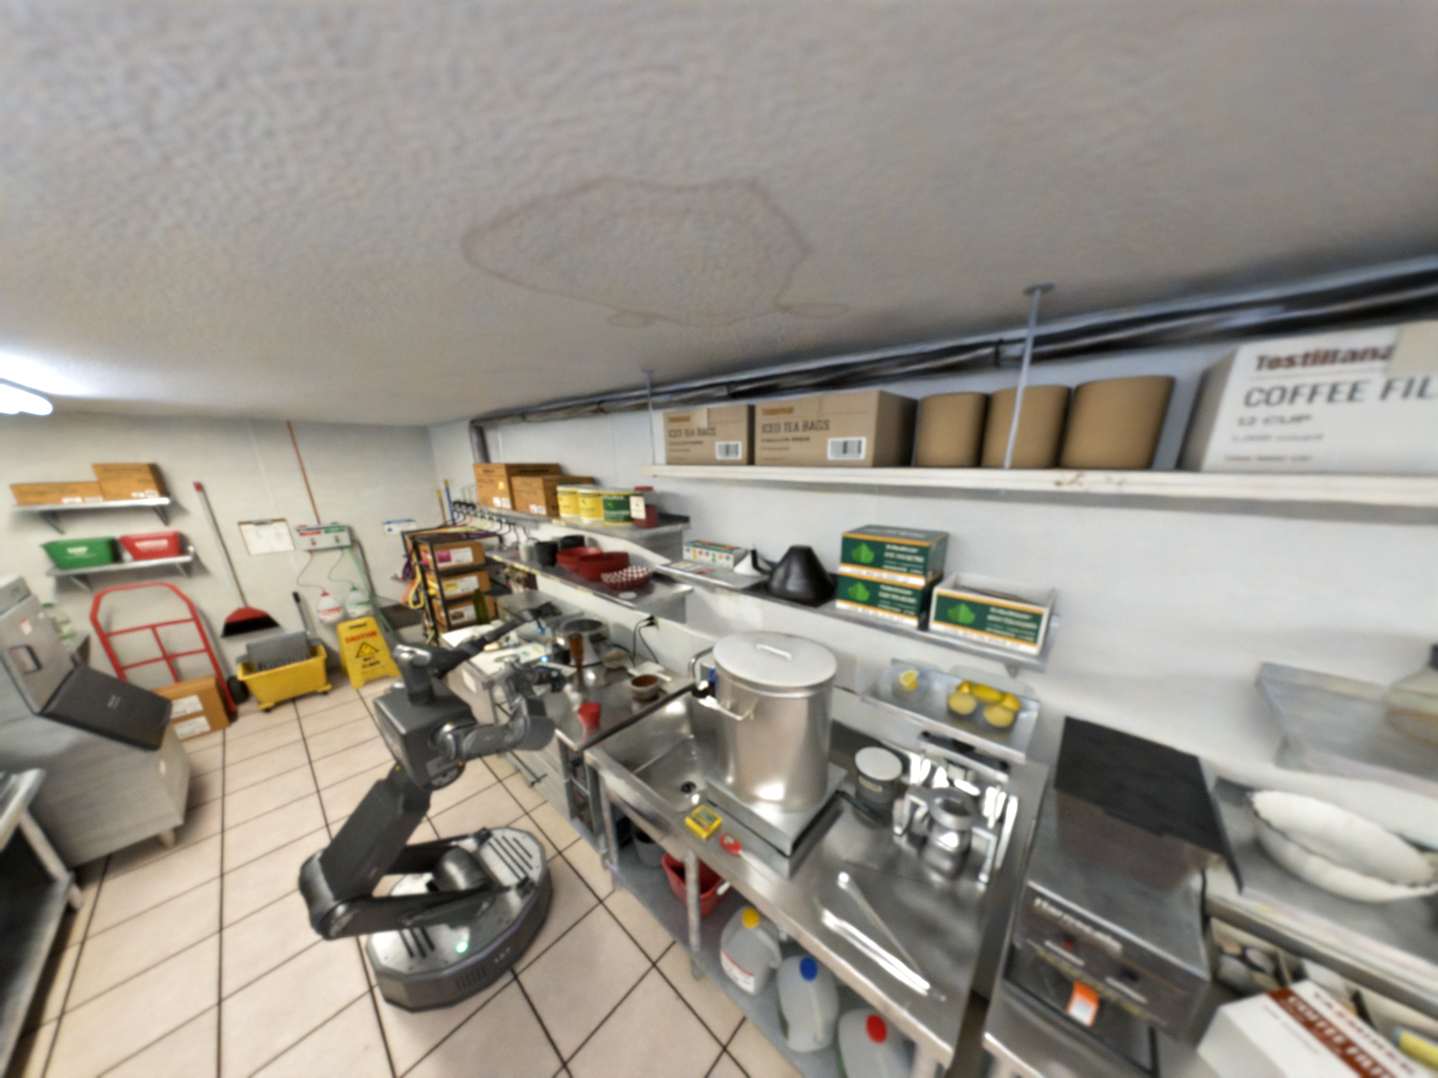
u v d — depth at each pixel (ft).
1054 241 1.701
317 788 7.020
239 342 3.128
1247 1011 2.172
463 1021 4.111
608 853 5.129
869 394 2.872
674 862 4.885
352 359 3.683
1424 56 0.915
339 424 10.237
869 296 2.280
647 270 1.949
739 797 3.686
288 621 10.202
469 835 5.209
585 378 4.624
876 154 1.205
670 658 6.499
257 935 4.857
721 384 4.325
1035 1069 2.234
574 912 5.087
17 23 0.832
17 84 0.968
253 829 6.245
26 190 1.349
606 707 5.477
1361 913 2.005
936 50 0.896
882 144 1.166
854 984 2.680
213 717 8.404
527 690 3.673
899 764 3.990
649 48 0.889
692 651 6.084
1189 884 2.331
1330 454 1.729
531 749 3.168
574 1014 4.156
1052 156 1.216
